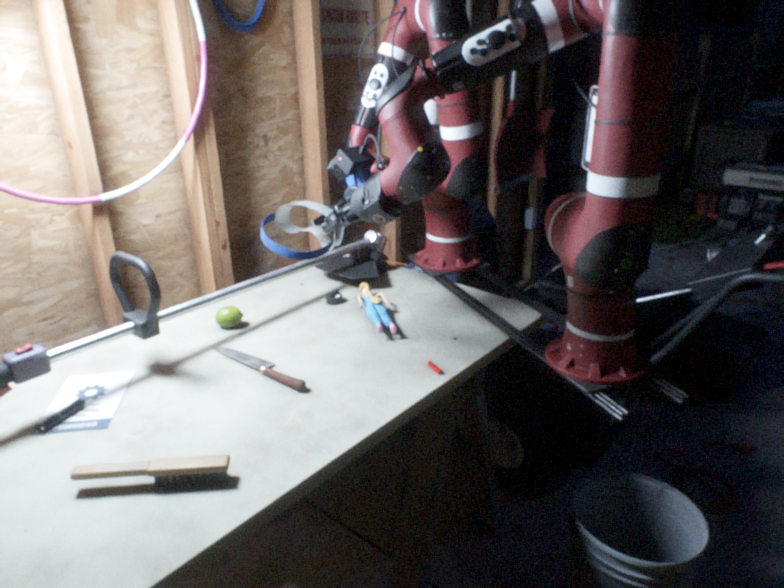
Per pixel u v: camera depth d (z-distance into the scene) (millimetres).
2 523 964
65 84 1480
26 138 1527
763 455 2227
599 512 1639
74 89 1497
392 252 2633
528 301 1666
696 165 5778
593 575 1440
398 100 1078
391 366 1383
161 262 1891
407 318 1611
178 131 1809
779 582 1728
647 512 1609
